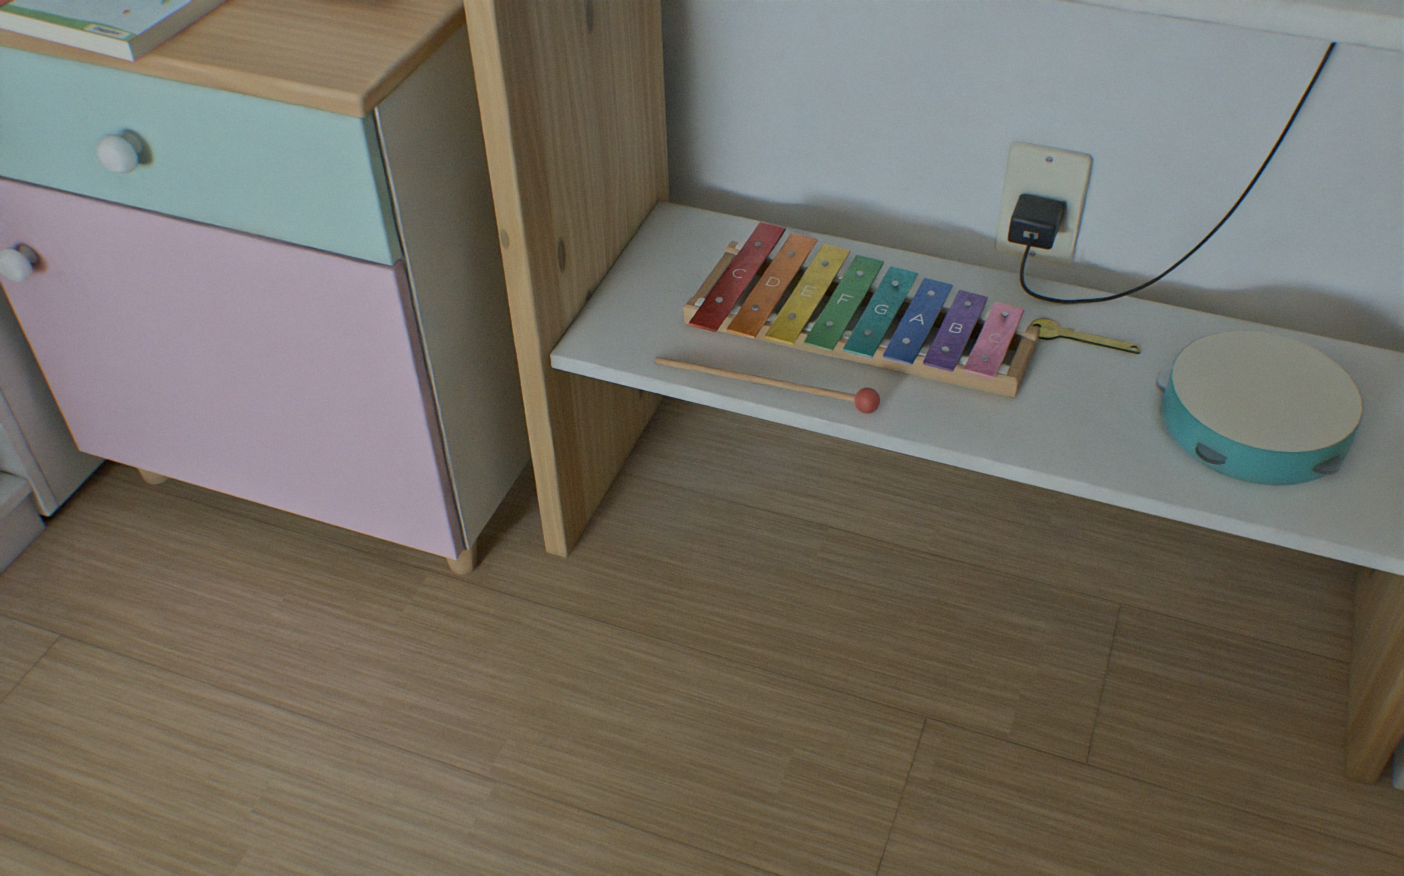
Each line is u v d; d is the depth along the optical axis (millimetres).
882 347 1184
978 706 1253
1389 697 1111
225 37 1007
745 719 1247
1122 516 1419
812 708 1254
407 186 1041
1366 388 1171
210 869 1148
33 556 1400
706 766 1212
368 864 1149
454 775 1209
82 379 1313
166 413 1300
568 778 1206
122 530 1424
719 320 1203
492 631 1323
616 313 1258
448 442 1208
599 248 1271
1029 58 1207
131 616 1342
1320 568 1365
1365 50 1101
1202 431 1092
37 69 1049
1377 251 1210
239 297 1145
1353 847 1148
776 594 1351
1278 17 774
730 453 1493
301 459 1270
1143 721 1239
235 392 1237
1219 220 1244
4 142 1121
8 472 1379
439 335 1145
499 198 1096
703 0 1283
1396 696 1107
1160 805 1178
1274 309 1284
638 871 1141
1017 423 1146
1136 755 1214
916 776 1202
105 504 1451
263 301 1137
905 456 1486
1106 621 1321
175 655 1308
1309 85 1109
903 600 1343
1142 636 1308
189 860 1154
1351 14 760
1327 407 1102
